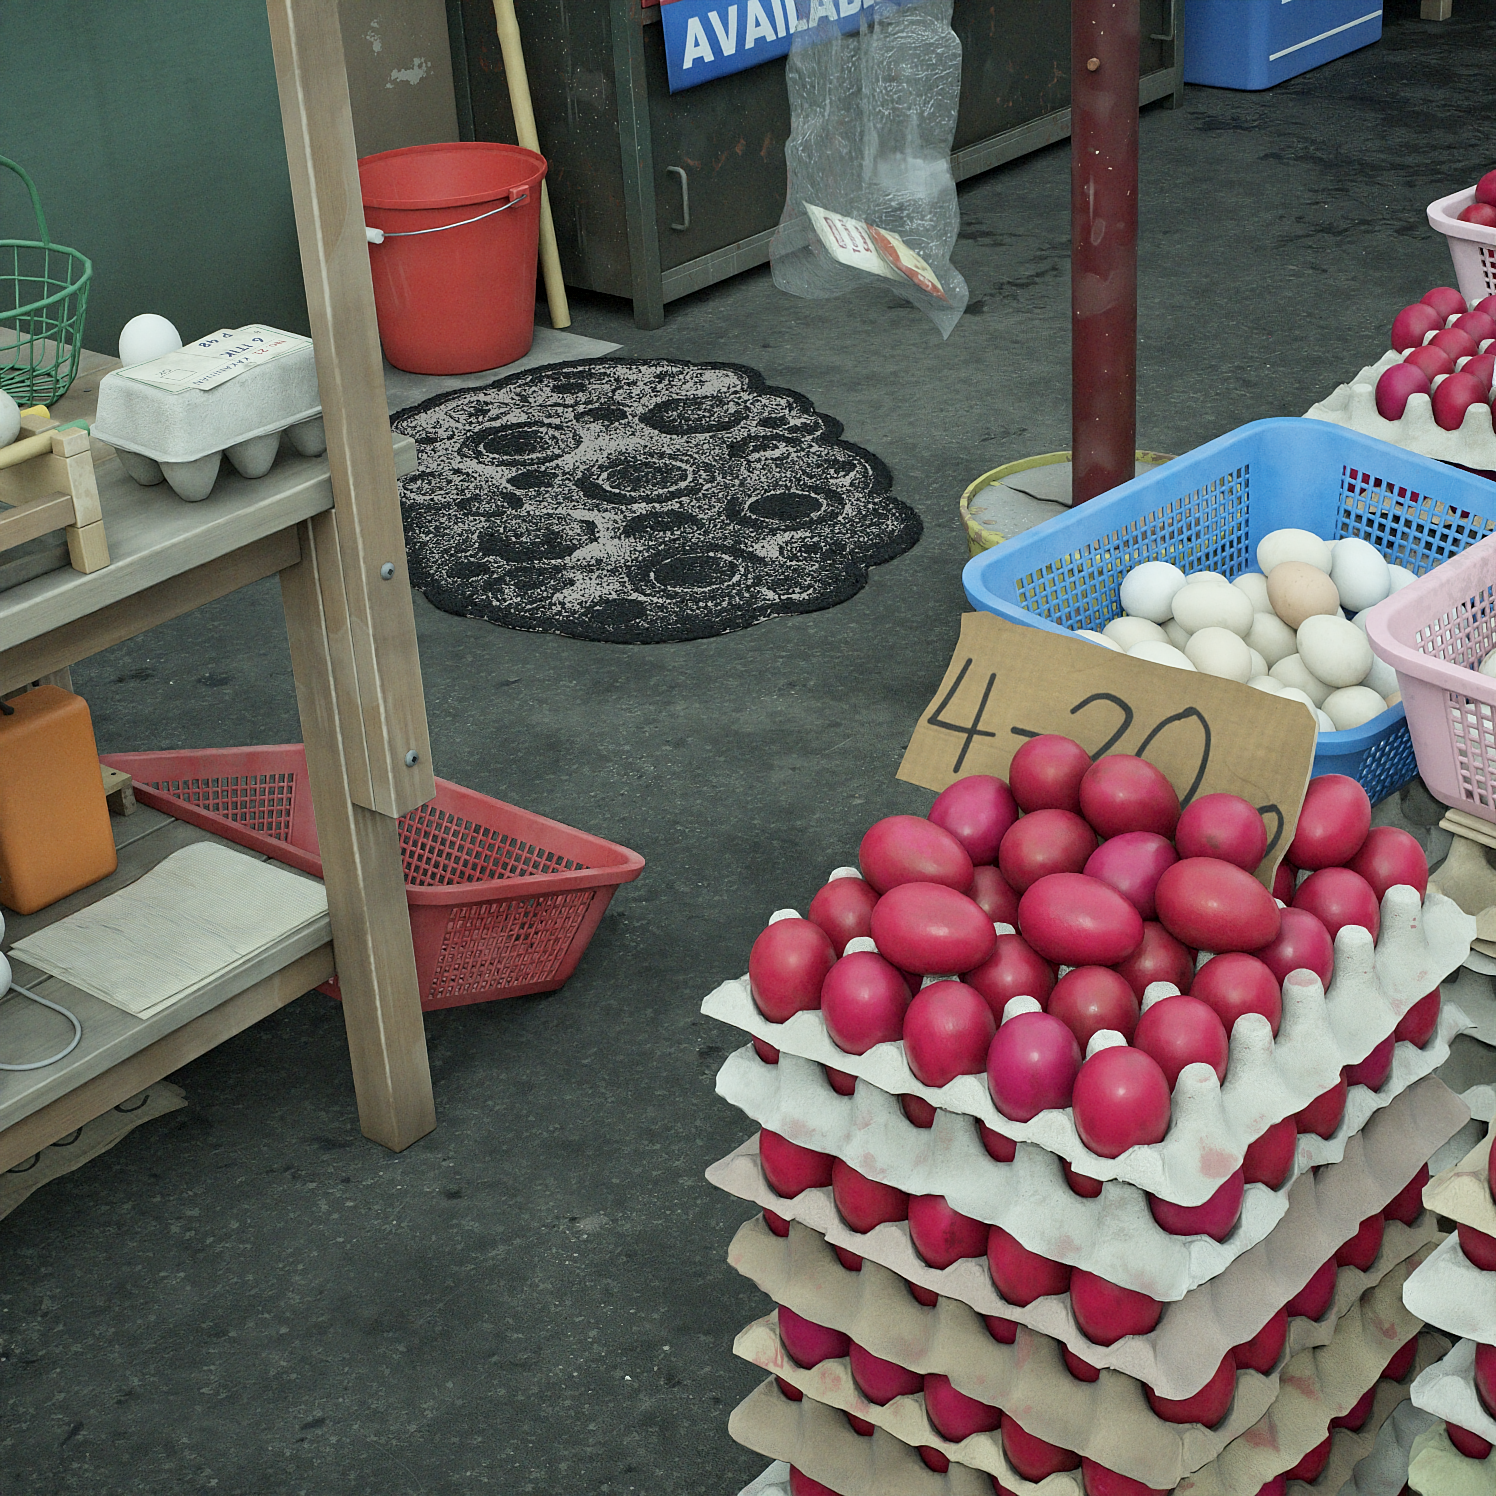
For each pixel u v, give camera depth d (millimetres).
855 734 2592
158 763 2252
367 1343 1827
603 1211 1943
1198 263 3844
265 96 3512
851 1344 1392
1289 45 4698
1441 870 1689
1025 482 2659
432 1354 1813
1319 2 4741
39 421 1616
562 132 3668
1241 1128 1232
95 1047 1822
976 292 3780
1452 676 1580
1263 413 3299
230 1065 2138
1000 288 3790
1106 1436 1286
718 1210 1937
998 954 1287
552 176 3713
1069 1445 1291
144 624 1713
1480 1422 1204
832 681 2698
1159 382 3416
